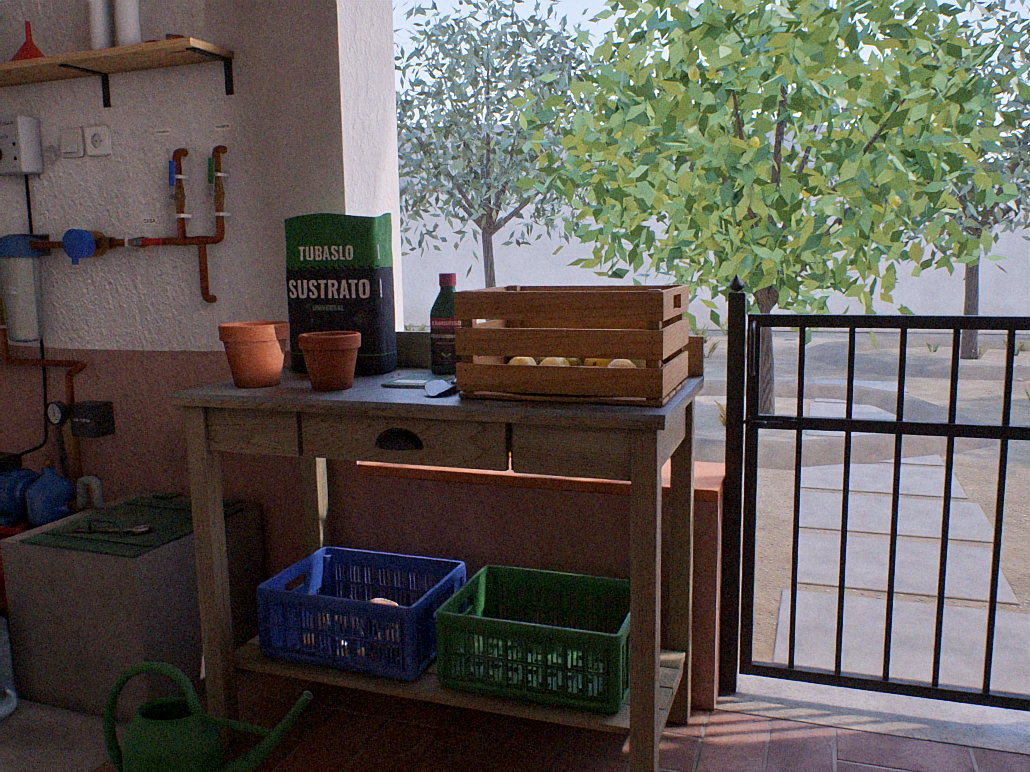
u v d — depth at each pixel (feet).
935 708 6.716
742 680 7.239
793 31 15.205
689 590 6.409
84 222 8.157
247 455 7.907
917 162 15.895
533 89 28.569
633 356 5.033
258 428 5.870
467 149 29.327
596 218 17.638
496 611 6.798
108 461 8.483
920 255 14.289
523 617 6.726
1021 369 24.053
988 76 24.799
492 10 25.900
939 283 36.802
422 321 45.204
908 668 7.403
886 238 16.692
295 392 5.847
